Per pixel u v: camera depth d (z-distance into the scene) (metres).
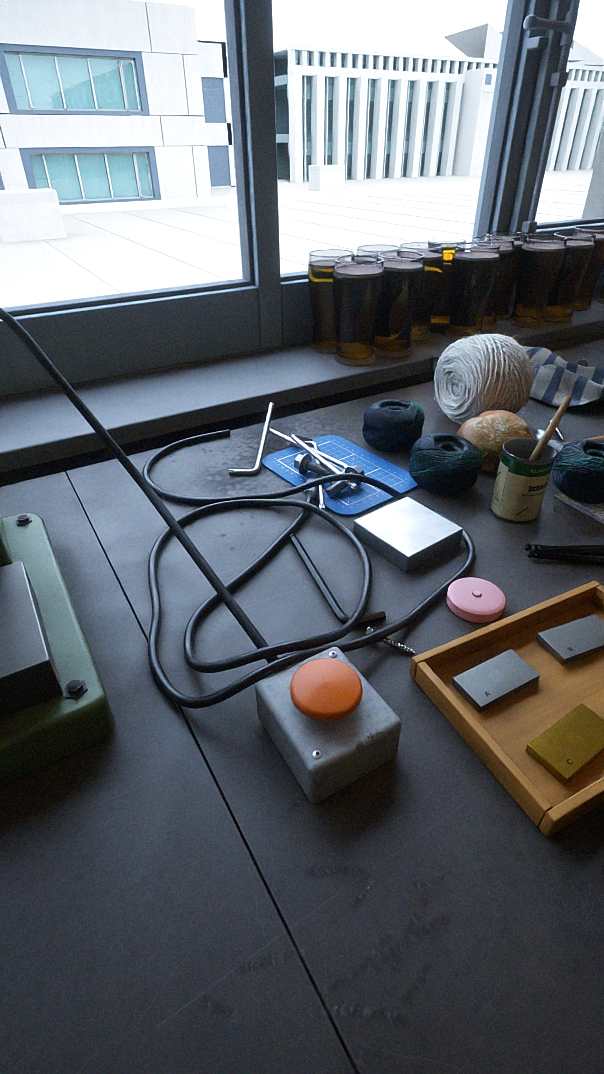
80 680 0.375
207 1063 0.250
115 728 0.395
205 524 0.607
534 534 0.585
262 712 0.381
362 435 0.789
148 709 0.408
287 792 0.355
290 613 0.490
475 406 0.755
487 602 0.481
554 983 0.273
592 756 0.360
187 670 0.438
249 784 0.360
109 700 0.415
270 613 0.491
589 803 0.329
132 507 0.638
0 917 0.299
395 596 0.507
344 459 0.723
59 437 0.725
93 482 0.686
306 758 0.332
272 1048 0.254
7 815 0.344
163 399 0.830
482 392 0.740
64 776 0.365
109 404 0.816
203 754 0.379
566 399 0.567
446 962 0.280
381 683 0.426
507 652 0.434
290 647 0.395
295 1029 0.260
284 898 0.305
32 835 0.334
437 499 0.645
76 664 0.393
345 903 0.303
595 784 0.334
